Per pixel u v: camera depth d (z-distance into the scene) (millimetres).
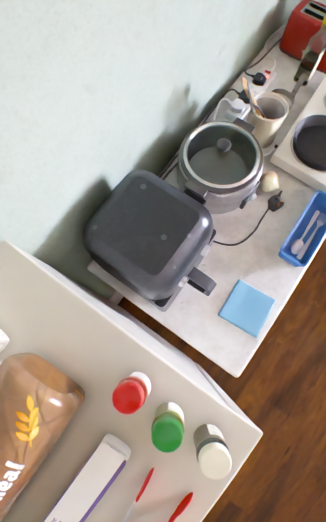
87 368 468
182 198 727
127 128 752
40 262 613
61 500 381
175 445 344
